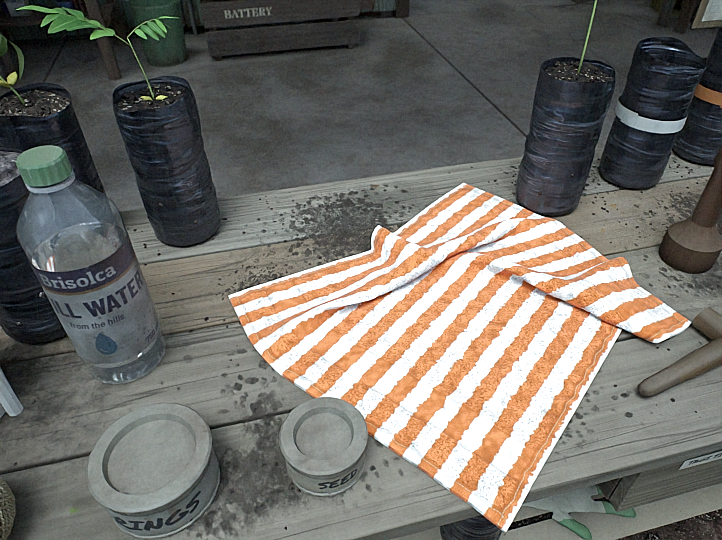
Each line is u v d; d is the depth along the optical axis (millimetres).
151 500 376
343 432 435
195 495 400
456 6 3689
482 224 699
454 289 605
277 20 2847
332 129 2286
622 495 575
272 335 544
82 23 511
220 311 589
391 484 437
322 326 561
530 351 534
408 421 476
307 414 444
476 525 707
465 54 2971
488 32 3259
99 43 2600
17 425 480
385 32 3270
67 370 527
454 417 475
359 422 435
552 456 455
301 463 408
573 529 809
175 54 2834
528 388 501
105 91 2608
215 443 466
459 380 509
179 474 397
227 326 570
